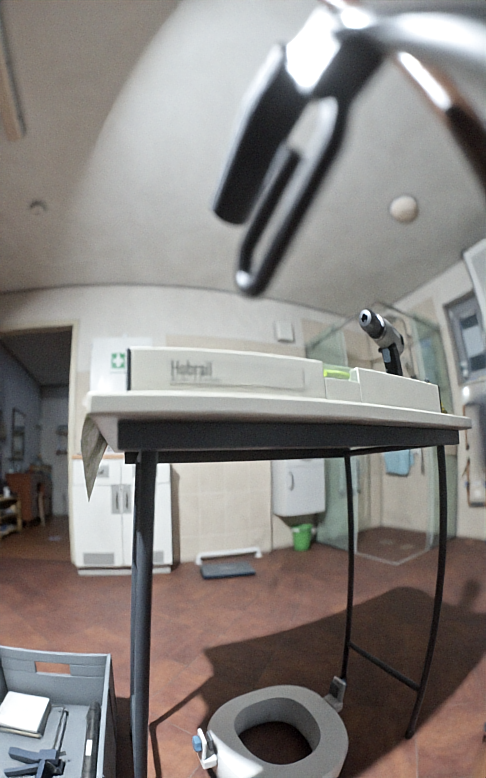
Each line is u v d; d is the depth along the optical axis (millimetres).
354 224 1707
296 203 102
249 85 856
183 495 2626
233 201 165
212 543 2635
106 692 594
